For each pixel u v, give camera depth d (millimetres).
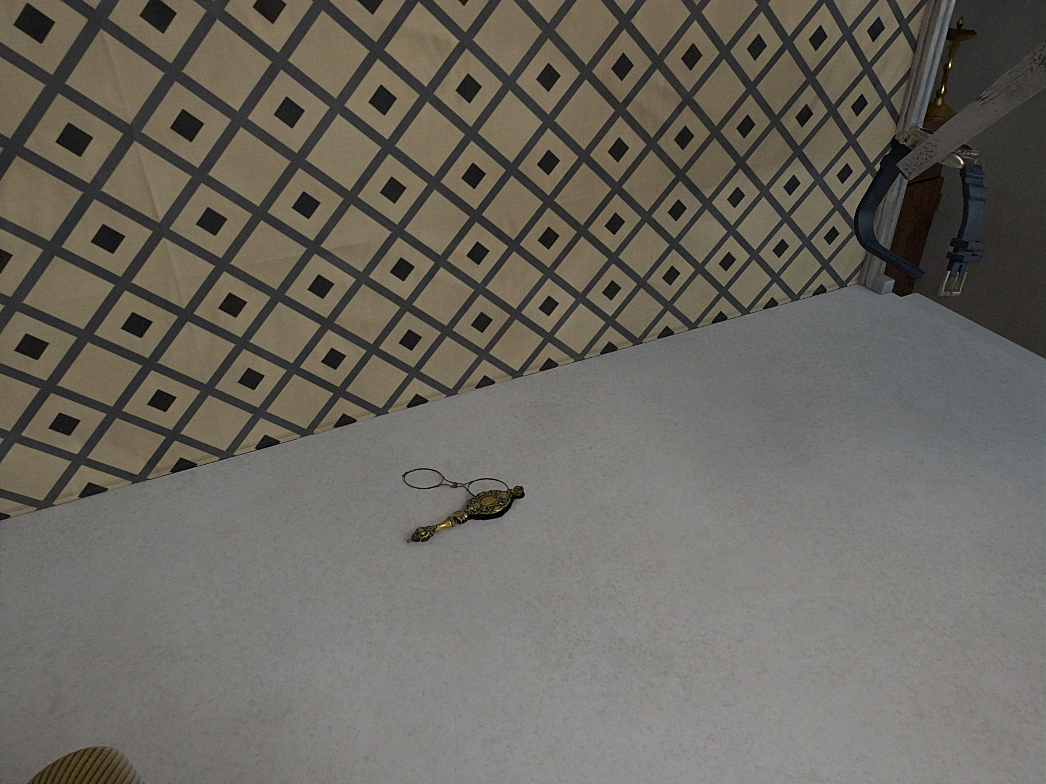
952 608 642
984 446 805
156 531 724
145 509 747
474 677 595
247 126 661
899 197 1012
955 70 2219
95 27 586
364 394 839
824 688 584
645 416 853
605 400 877
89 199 639
